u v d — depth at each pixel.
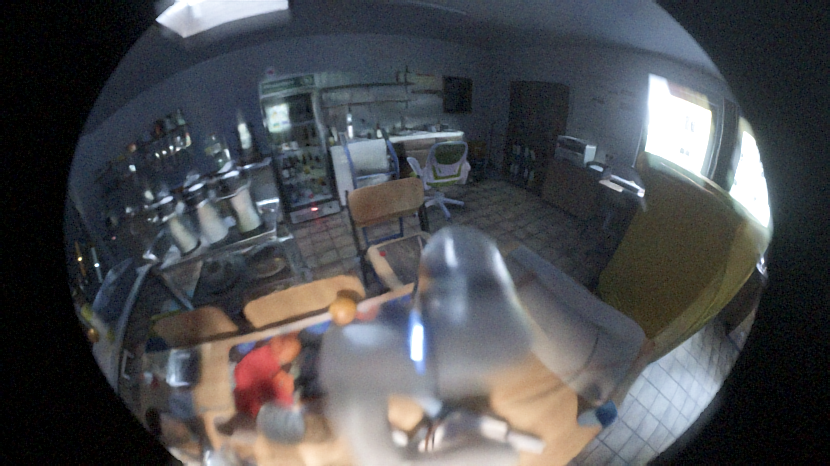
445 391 0.415
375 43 2.051
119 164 0.904
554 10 0.814
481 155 3.790
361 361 0.121
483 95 3.270
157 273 1.537
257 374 0.393
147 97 0.800
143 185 1.376
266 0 0.610
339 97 2.365
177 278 1.534
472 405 0.373
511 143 3.197
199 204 0.657
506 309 0.147
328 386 0.113
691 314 0.401
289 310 0.653
